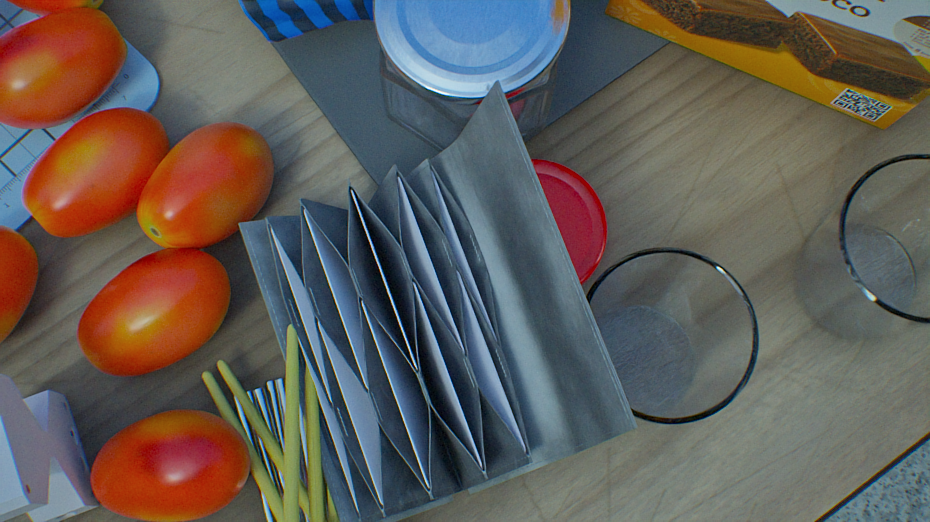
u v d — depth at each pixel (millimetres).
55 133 582
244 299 568
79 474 531
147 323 518
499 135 487
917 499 1391
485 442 522
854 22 505
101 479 514
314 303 519
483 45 499
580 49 596
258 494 548
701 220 581
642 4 571
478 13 502
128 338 520
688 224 581
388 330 514
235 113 589
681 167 587
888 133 593
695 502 551
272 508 522
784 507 551
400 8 502
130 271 528
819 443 558
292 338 521
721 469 554
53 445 509
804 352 567
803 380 564
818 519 550
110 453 515
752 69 589
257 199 548
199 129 551
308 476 500
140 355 524
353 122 585
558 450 511
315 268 527
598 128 591
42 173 536
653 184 585
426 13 501
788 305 573
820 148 591
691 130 592
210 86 592
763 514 550
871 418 561
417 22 501
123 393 557
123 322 519
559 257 466
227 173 534
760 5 525
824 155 590
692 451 556
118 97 587
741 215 582
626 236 579
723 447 557
